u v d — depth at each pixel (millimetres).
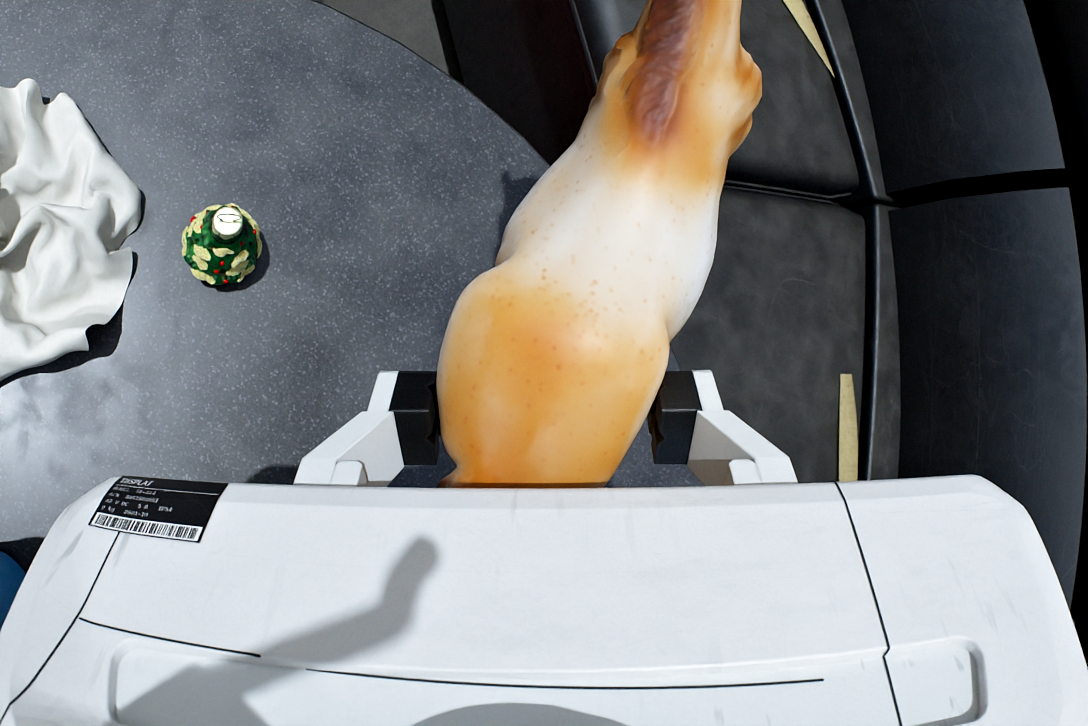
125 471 272
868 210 909
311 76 317
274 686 94
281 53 309
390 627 101
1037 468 751
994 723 83
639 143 143
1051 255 740
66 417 258
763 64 779
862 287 868
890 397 895
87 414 264
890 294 903
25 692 79
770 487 125
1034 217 748
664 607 104
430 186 350
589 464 150
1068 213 723
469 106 362
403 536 115
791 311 783
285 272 312
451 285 355
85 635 94
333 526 116
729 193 754
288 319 313
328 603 104
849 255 850
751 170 782
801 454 789
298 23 313
